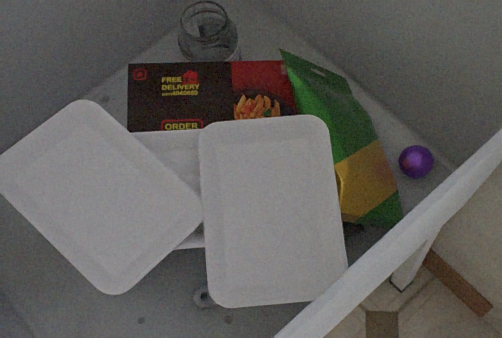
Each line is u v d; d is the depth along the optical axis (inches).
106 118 29.36
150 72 32.07
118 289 25.99
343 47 34.21
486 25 25.02
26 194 27.82
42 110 34.81
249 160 28.96
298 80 30.82
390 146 33.87
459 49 27.13
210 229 27.44
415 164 31.71
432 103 31.13
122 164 28.98
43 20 30.81
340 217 27.52
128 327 30.76
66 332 30.85
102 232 27.47
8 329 28.14
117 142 29.19
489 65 26.32
